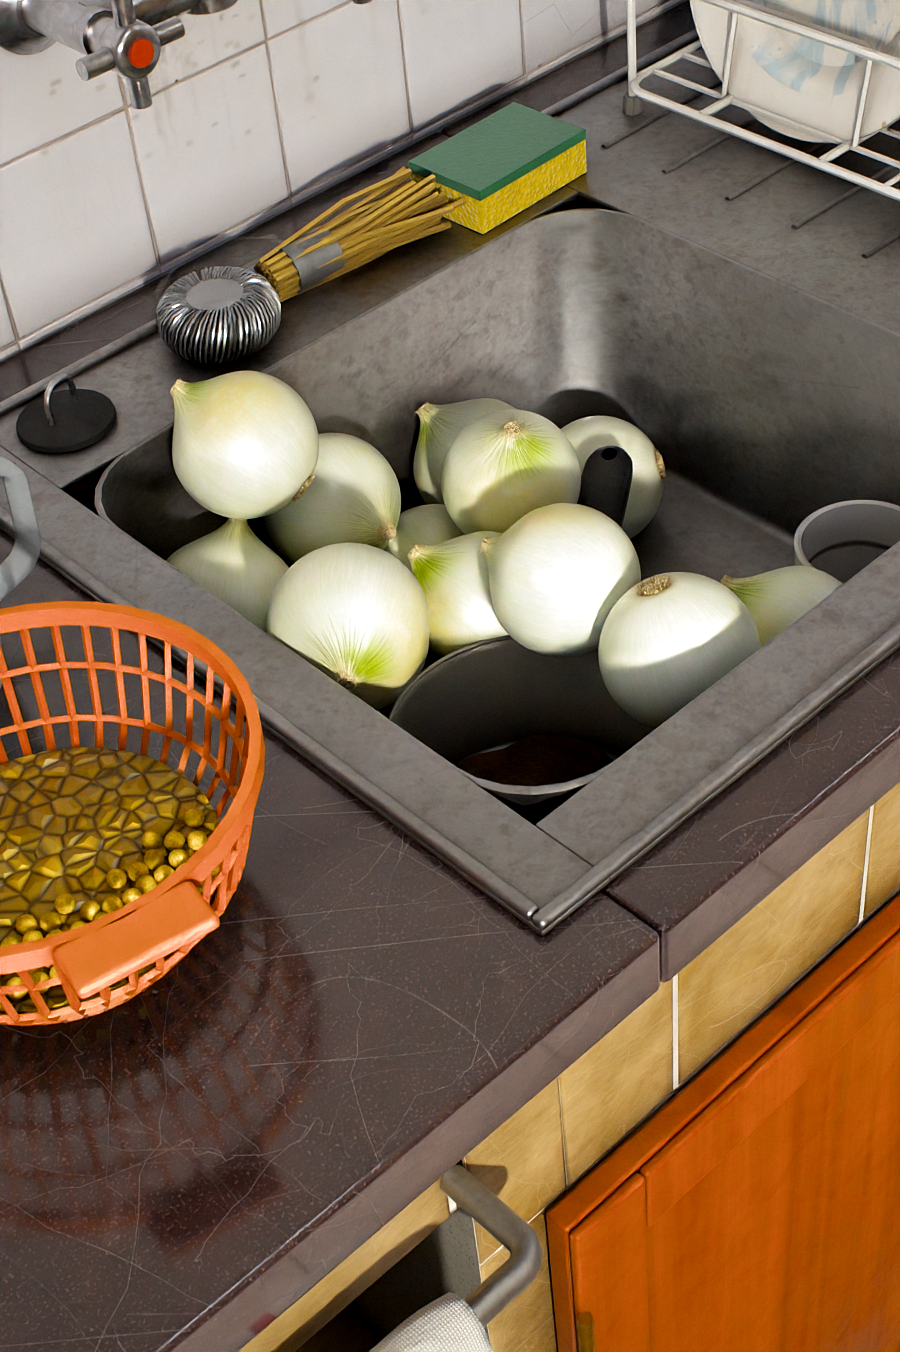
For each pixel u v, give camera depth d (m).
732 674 0.942
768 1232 1.146
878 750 0.905
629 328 1.306
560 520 1.047
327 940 0.847
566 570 1.035
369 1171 0.762
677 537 1.298
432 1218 0.879
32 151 1.148
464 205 1.249
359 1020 0.815
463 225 1.261
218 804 0.869
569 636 1.050
